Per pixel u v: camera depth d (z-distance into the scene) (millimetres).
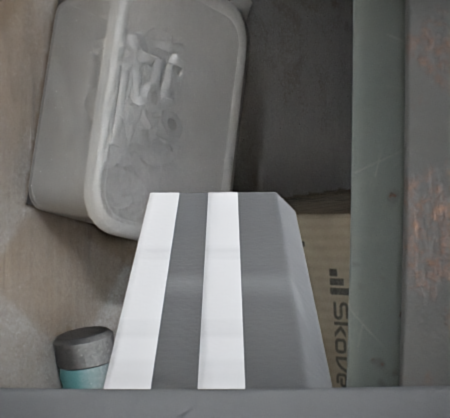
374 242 306
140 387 64
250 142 734
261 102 745
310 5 796
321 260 622
